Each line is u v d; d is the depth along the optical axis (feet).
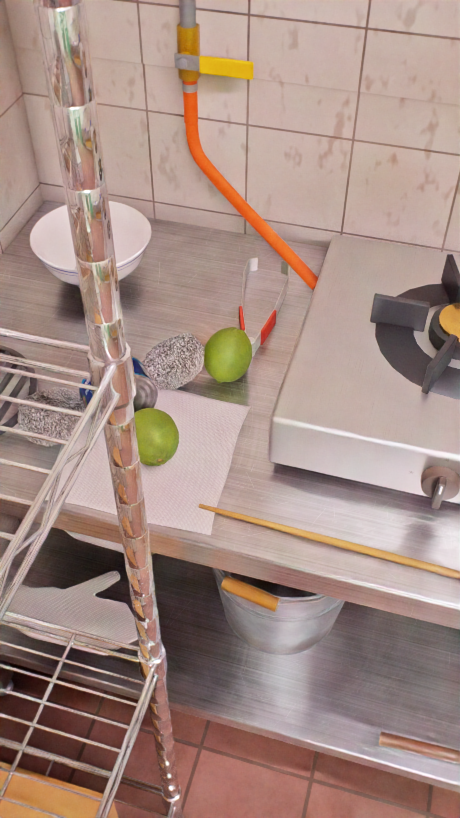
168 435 2.988
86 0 3.508
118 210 3.906
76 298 3.791
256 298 3.794
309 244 4.094
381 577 2.765
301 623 4.033
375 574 2.773
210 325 3.661
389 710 4.185
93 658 4.378
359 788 4.547
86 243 1.604
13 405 3.317
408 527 2.907
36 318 3.692
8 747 4.272
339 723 4.138
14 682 4.968
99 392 1.777
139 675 4.313
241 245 4.083
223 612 4.569
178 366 3.214
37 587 4.677
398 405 2.891
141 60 3.633
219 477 3.055
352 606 4.597
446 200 3.713
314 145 3.704
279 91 3.569
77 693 4.922
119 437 2.027
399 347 3.082
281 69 3.482
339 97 3.512
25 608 4.557
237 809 4.470
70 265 3.874
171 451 3.003
